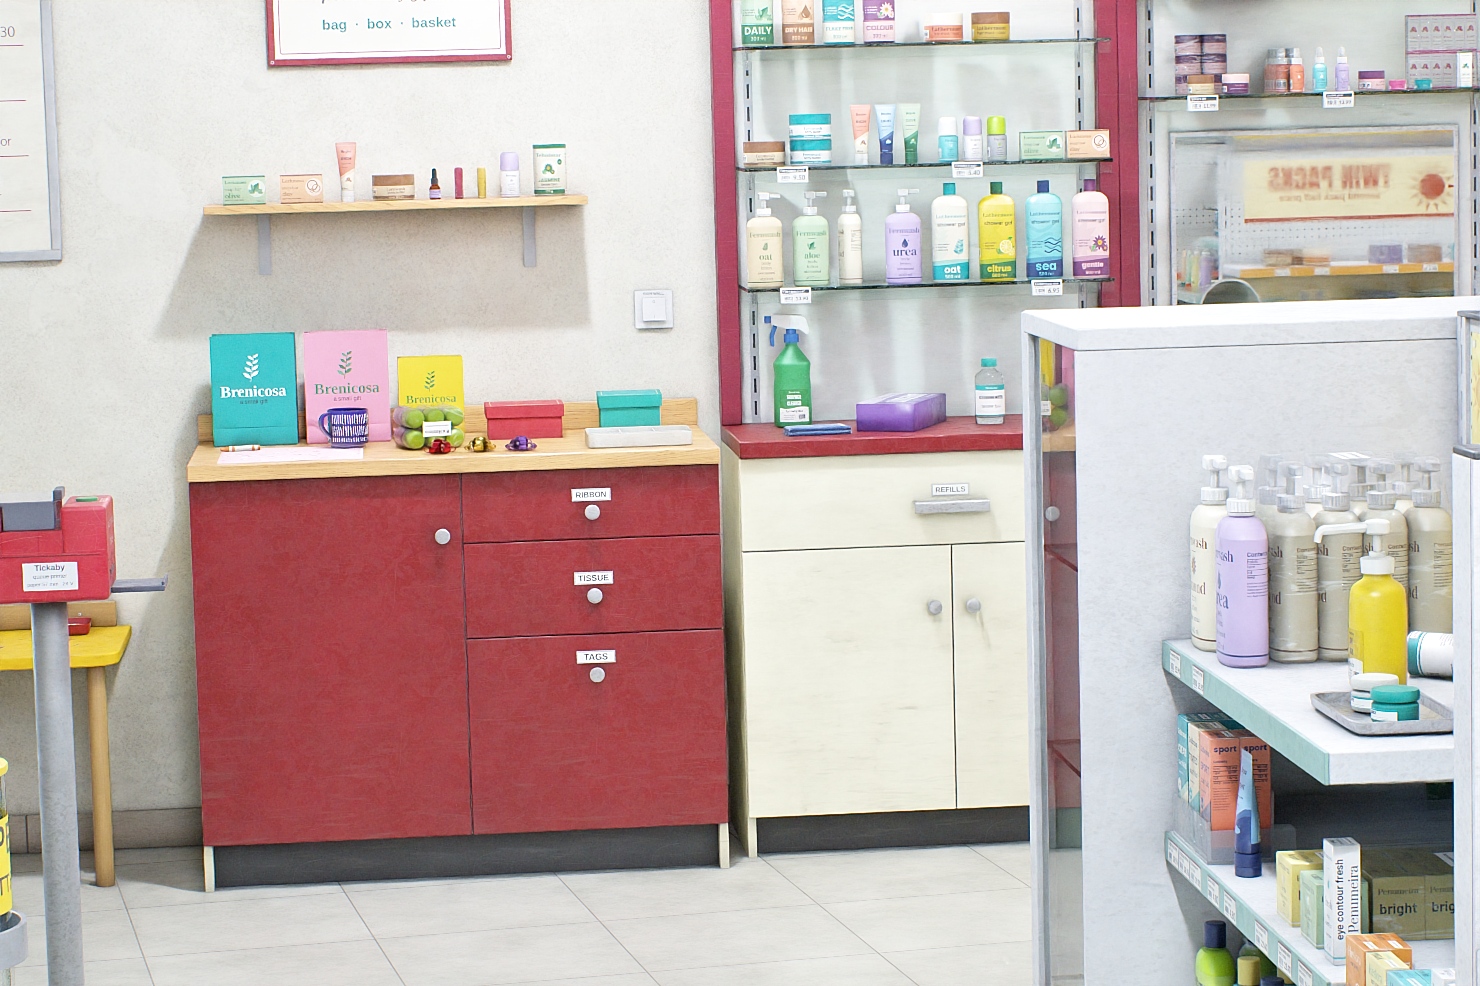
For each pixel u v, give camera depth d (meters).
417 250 8.168
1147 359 3.981
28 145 8.050
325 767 7.738
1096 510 3.994
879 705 7.938
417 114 8.136
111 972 7.070
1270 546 3.837
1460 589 2.574
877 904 7.484
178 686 8.219
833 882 7.701
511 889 7.714
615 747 7.794
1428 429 4.020
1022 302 8.291
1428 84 8.136
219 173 8.108
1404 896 3.492
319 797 7.743
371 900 7.643
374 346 8.024
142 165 8.089
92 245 8.097
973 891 7.581
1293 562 3.811
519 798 7.786
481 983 6.906
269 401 8.013
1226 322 3.999
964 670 7.948
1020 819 8.061
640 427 7.921
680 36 8.175
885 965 6.966
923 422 8.029
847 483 7.879
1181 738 3.983
